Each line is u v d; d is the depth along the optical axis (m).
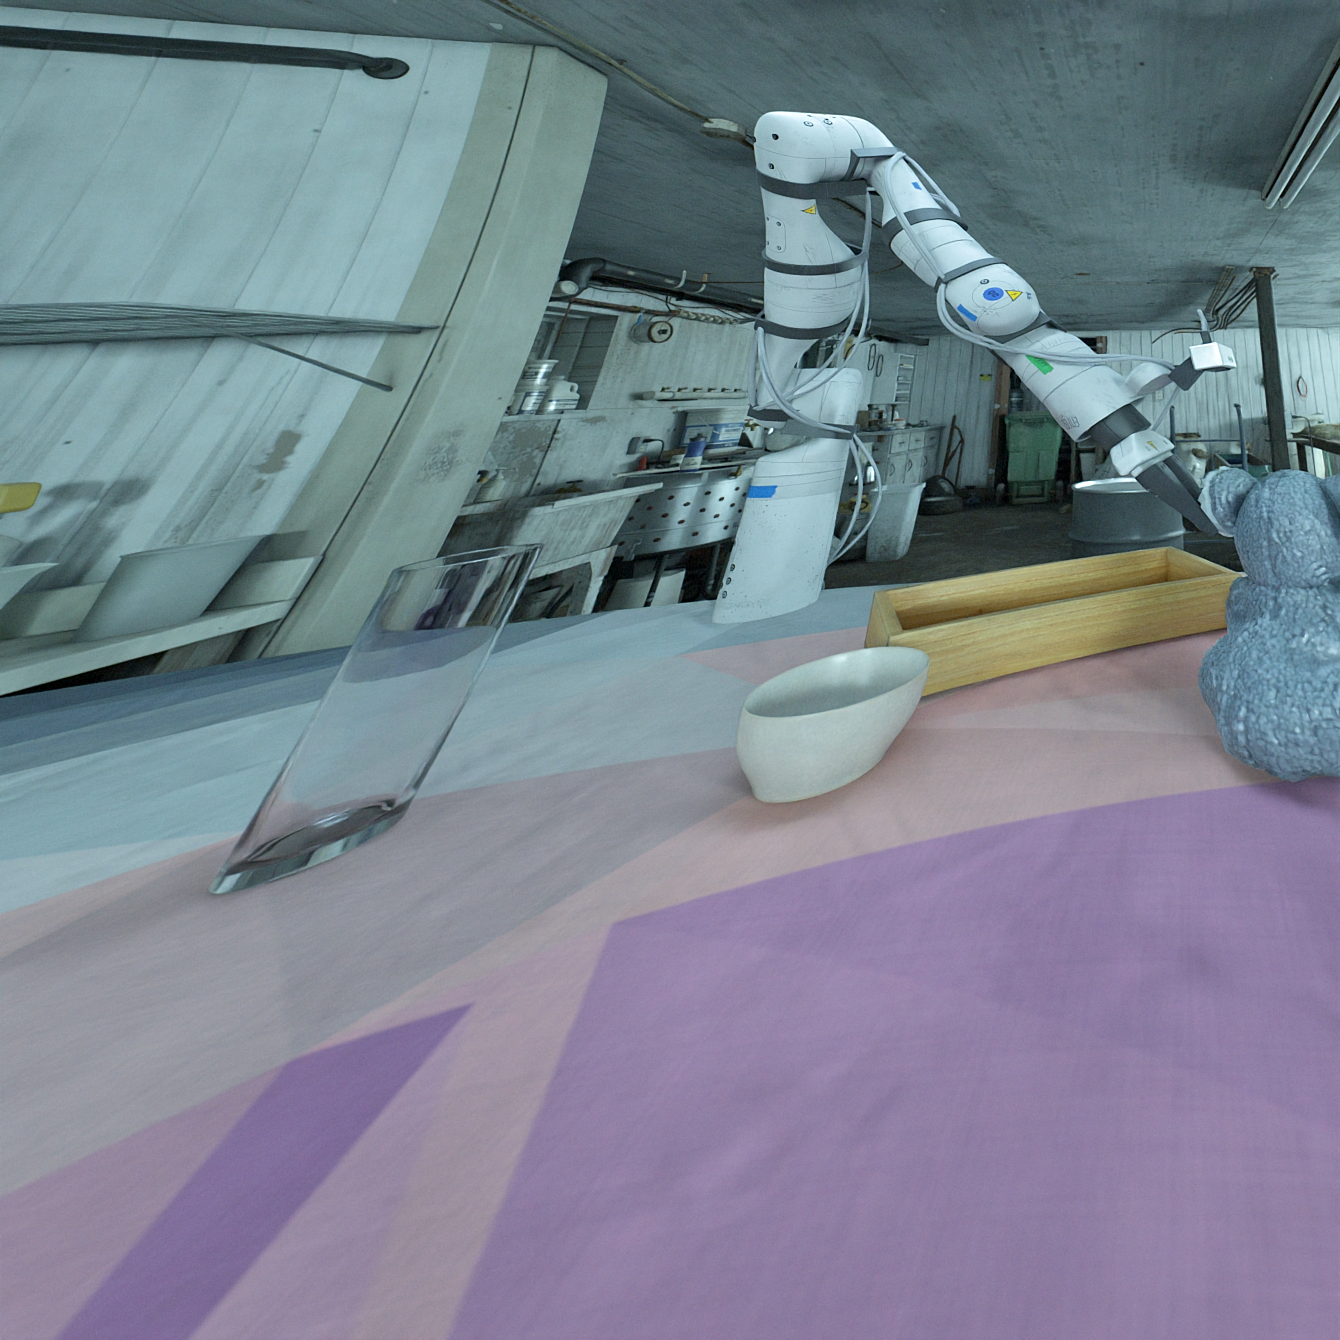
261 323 1.344
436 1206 0.275
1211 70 1.741
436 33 1.653
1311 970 0.310
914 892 0.355
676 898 0.373
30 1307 0.280
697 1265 0.249
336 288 1.481
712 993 0.322
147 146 1.574
